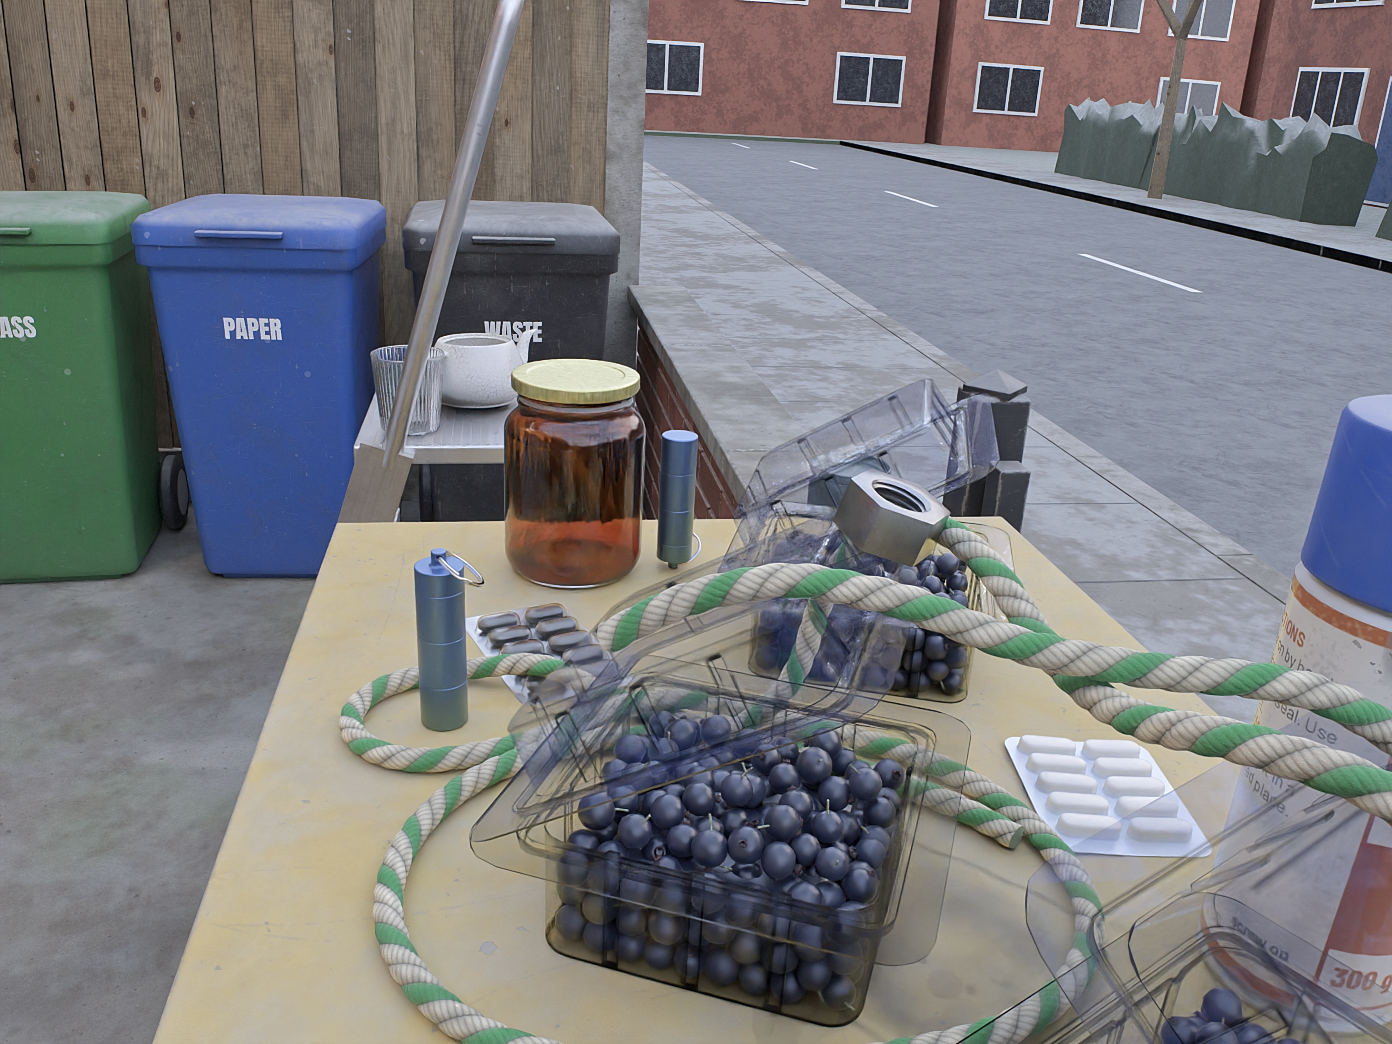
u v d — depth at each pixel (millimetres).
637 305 2934
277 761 446
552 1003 337
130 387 2608
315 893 376
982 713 511
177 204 2500
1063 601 630
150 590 2652
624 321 3192
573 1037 325
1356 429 298
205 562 2704
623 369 613
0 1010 1453
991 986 352
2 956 1543
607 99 2969
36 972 1521
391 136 2929
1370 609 298
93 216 2323
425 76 2889
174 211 2373
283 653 2407
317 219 2383
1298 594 321
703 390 2117
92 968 1537
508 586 610
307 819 412
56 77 2748
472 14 2850
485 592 602
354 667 519
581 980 346
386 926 350
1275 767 239
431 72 2887
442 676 463
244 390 2519
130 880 1711
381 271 3046
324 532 2691
